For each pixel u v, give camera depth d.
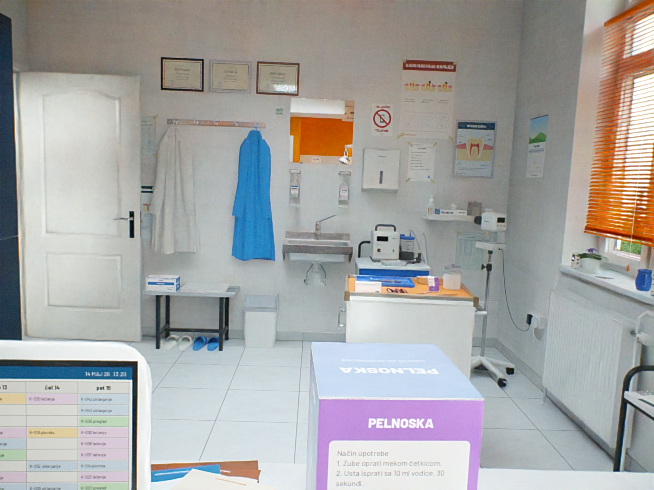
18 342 0.555
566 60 3.481
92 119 4.140
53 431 0.561
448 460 0.519
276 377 3.715
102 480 0.569
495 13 4.255
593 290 3.048
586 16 3.258
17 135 4.197
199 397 3.336
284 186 4.396
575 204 3.401
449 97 4.330
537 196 3.856
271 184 4.392
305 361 4.059
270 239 4.385
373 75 4.298
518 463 2.695
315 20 4.236
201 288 4.185
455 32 4.267
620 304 2.779
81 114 4.136
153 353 4.105
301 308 4.527
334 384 0.532
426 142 4.372
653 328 2.506
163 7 4.203
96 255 4.284
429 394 0.516
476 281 4.526
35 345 0.555
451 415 0.513
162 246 4.335
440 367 0.592
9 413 0.556
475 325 4.574
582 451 2.842
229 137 4.338
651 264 2.909
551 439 2.963
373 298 2.460
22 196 4.269
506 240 4.439
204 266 4.467
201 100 4.298
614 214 3.087
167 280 4.145
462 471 0.521
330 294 4.517
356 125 4.345
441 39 4.272
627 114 3.231
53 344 0.556
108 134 4.152
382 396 0.507
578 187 3.388
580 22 3.312
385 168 4.269
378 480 0.516
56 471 0.564
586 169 3.375
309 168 4.381
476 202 4.367
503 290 4.467
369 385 0.533
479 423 0.516
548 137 3.709
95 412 0.563
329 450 0.509
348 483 0.515
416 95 4.323
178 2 4.201
